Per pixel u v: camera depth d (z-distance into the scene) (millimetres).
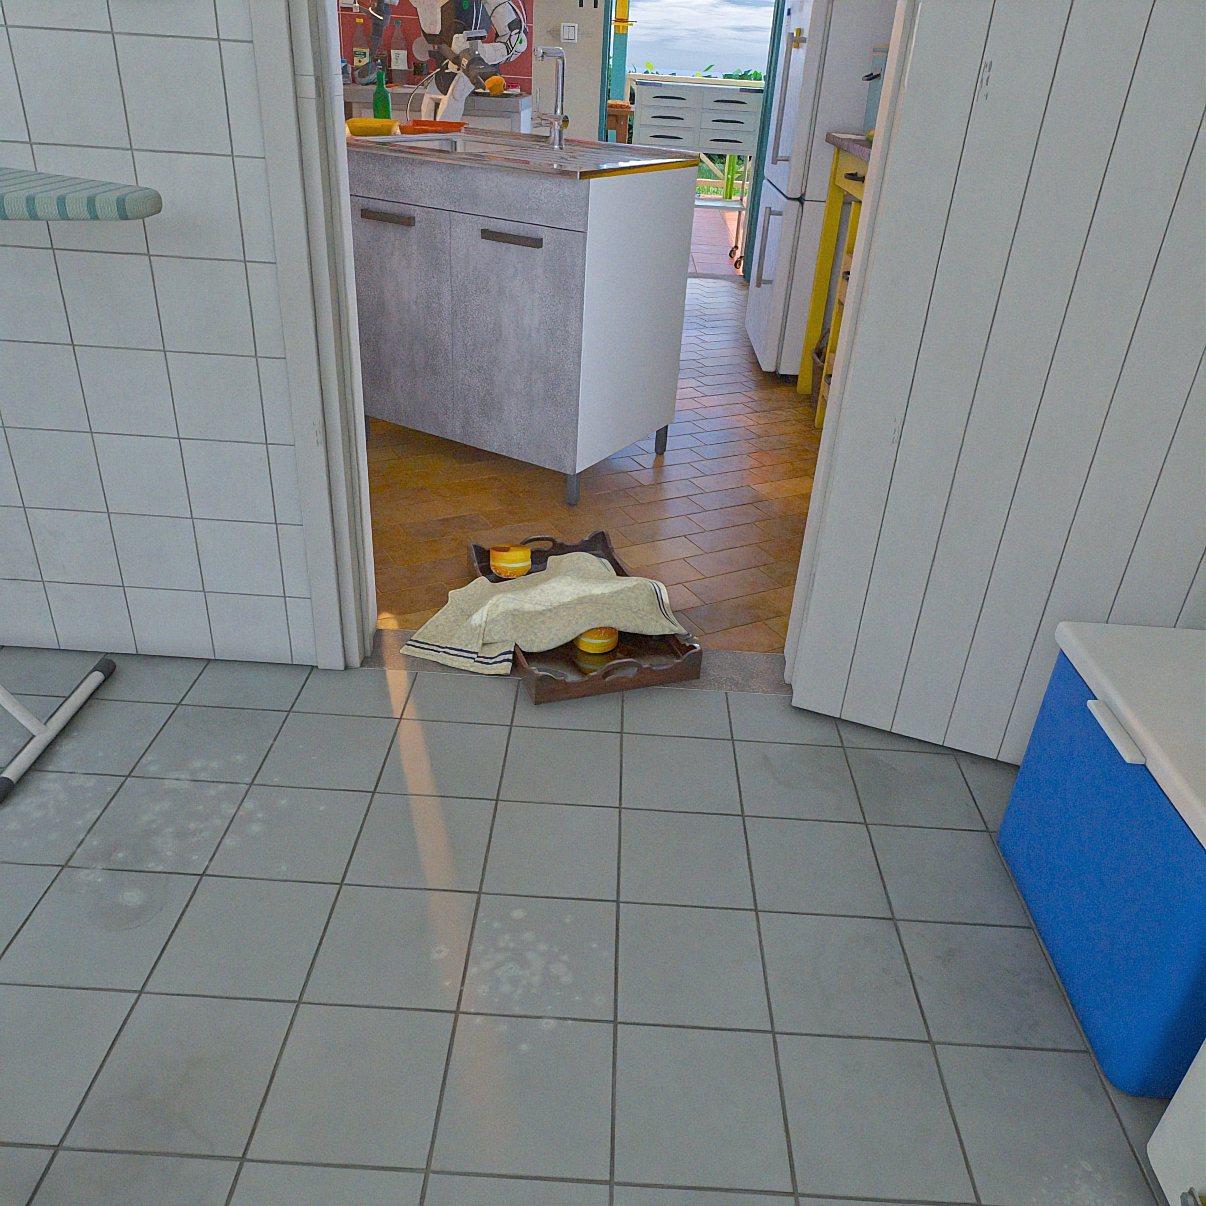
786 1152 1091
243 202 1469
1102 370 1395
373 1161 1055
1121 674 1262
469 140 2846
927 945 1362
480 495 2638
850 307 1577
